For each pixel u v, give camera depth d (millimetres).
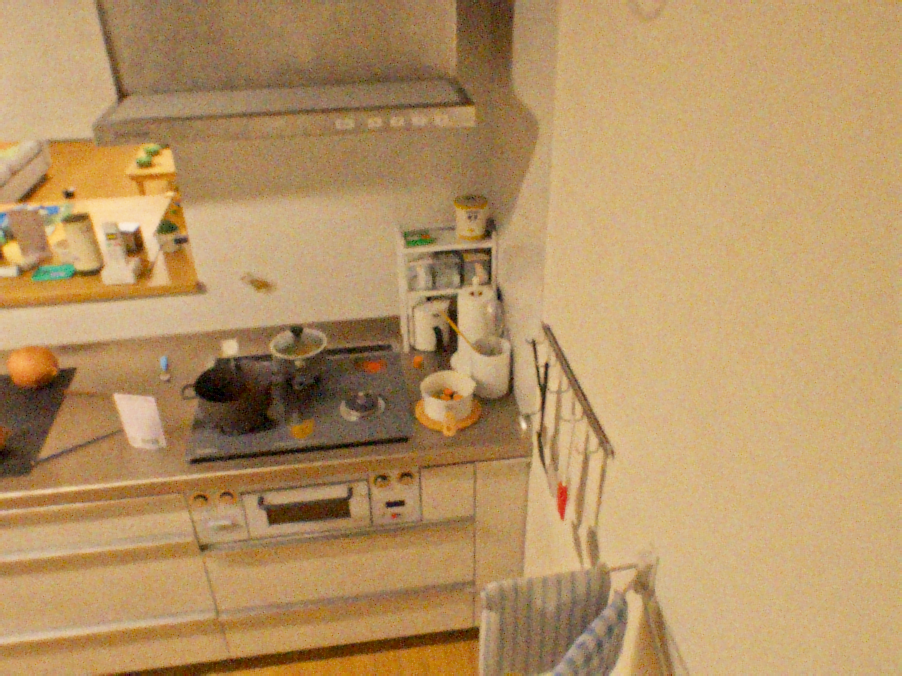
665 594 1090
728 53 780
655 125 981
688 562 998
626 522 1236
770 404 759
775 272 729
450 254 2177
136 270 2212
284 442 1892
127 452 1883
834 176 626
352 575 2091
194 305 2262
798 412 710
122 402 1839
